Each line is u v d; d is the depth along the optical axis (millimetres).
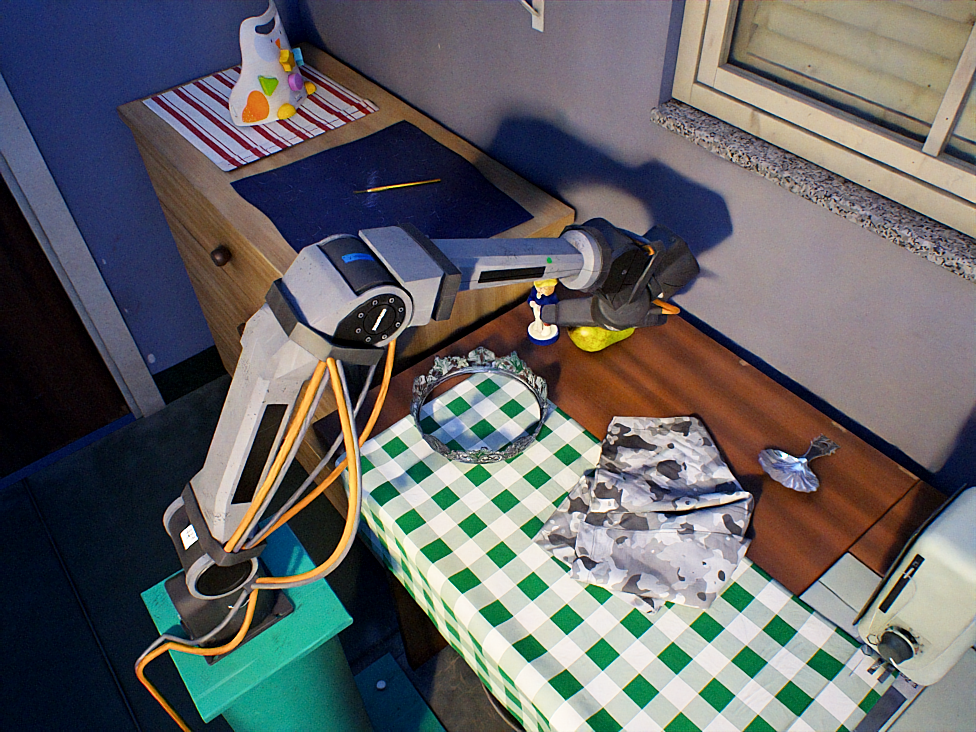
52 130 1509
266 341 599
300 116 1457
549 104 1167
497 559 846
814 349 983
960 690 730
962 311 801
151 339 1916
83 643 1608
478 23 1211
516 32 1149
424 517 885
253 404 616
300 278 610
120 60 1515
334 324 583
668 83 985
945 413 875
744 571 822
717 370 1023
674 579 801
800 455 923
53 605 1671
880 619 653
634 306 814
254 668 764
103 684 1547
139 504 1841
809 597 800
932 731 707
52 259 1651
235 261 1364
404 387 1027
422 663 1539
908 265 824
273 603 807
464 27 1244
